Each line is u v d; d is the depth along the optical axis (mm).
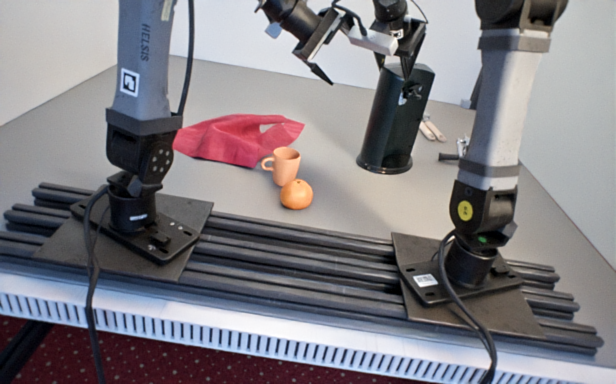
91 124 918
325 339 520
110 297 523
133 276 539
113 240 556
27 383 1118
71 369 1171
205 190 763
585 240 824
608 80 844
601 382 528
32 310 520
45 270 539
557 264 736
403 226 764
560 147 967
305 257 604
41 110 939
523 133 1144
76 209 584
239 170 846
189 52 500
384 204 821
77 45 1072
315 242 646
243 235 649
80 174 743
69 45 1037
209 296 544
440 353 529
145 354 1249
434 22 1374
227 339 524
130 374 1187
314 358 537
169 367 1226
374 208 802
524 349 552
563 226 859
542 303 598
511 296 586
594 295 676
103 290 531
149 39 460
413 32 784
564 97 983
